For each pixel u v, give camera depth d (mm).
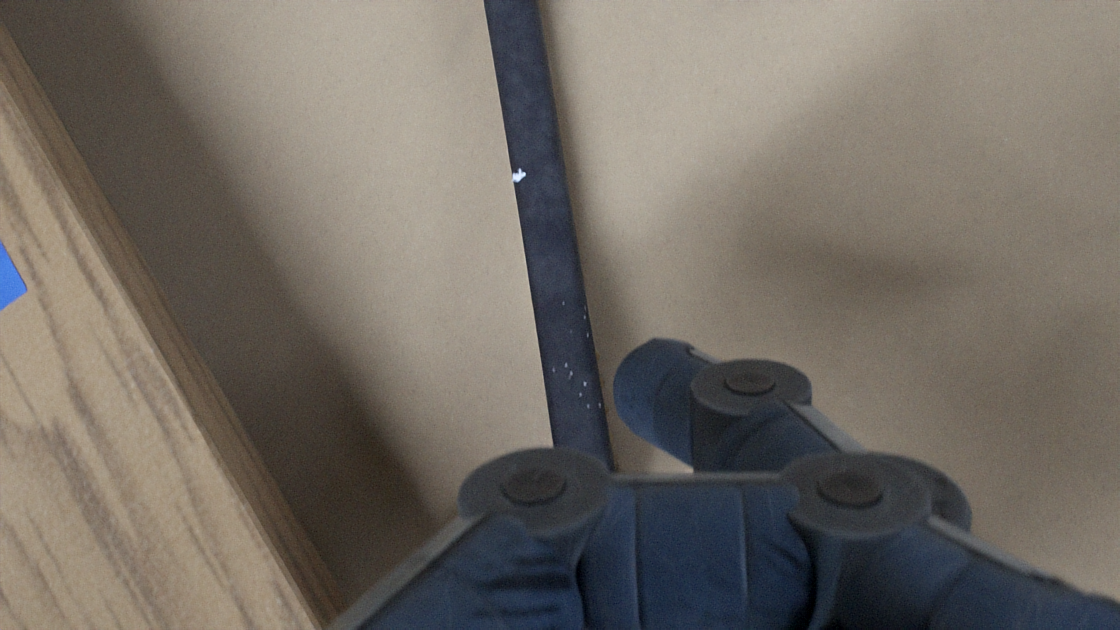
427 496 227
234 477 177
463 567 94
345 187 239
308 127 242
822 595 100
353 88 241
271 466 235
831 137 219
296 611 171
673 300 222
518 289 229
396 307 233
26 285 187
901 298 213
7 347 186
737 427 139
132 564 178
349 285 236
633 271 224
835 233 217
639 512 103
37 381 184
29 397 184
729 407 142
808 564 99
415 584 92
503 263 230
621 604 101
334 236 238
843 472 105
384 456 230
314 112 242
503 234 230
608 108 229
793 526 99
